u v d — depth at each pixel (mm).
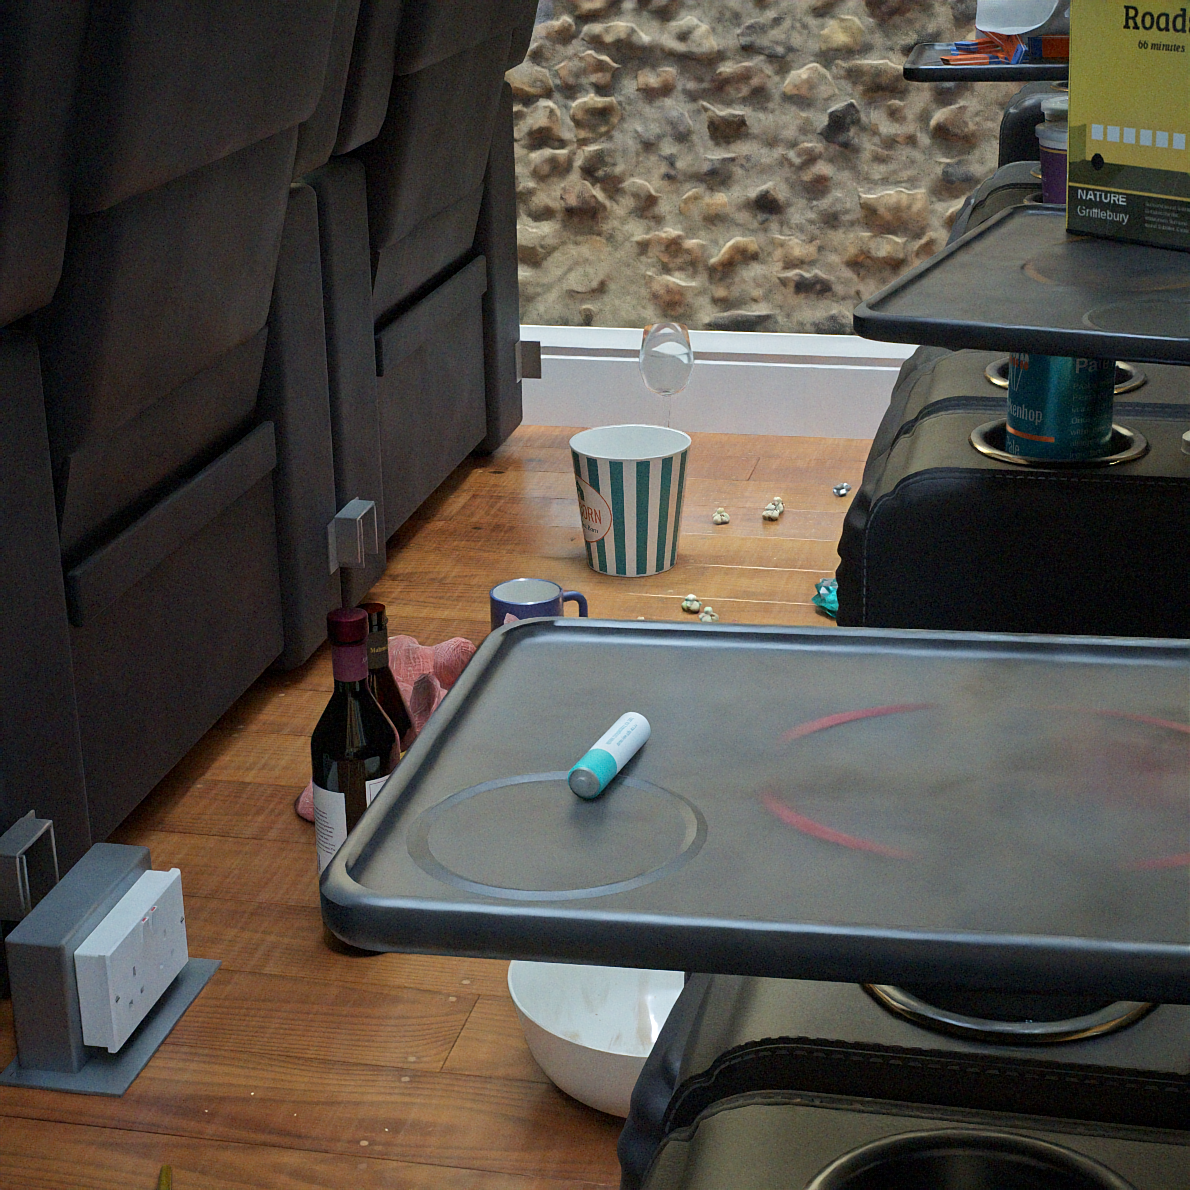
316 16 2142
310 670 2537
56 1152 1657
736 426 3399
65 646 1886
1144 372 1593
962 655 742
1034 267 1316
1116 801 632
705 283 3375
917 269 1301
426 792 652
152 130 1819
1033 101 2949
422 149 2693
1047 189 2205
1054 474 1382
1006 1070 757
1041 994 548
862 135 3251
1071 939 544
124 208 1831
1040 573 1394
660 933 561
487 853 614
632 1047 1766
